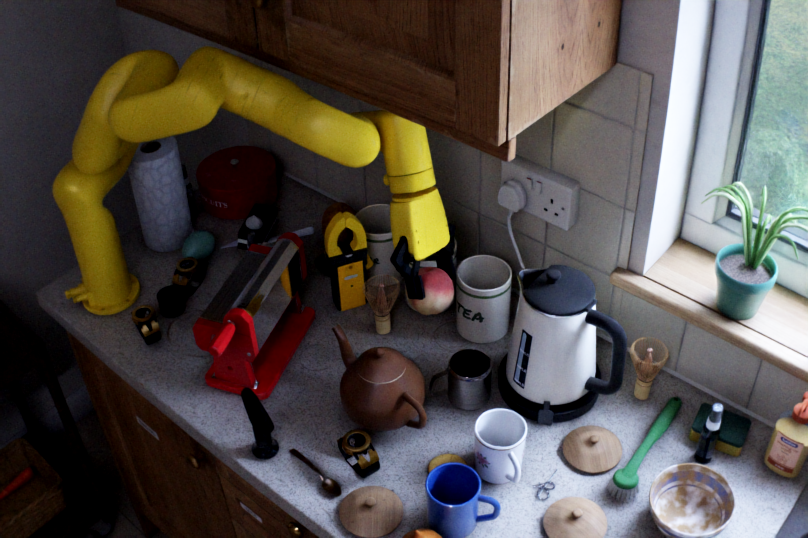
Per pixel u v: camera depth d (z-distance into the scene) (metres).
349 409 1.502
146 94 1.367
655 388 1.592
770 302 1.498
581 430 1.508
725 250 1.473
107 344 1.720
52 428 2.697
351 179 1.979
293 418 1.570
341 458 1.501
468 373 1.616
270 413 1.580
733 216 1.559
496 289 1.616
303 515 1.420
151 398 1.637
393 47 1.241
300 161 2.074
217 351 1.430
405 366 1.498
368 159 1.416
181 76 1.361
